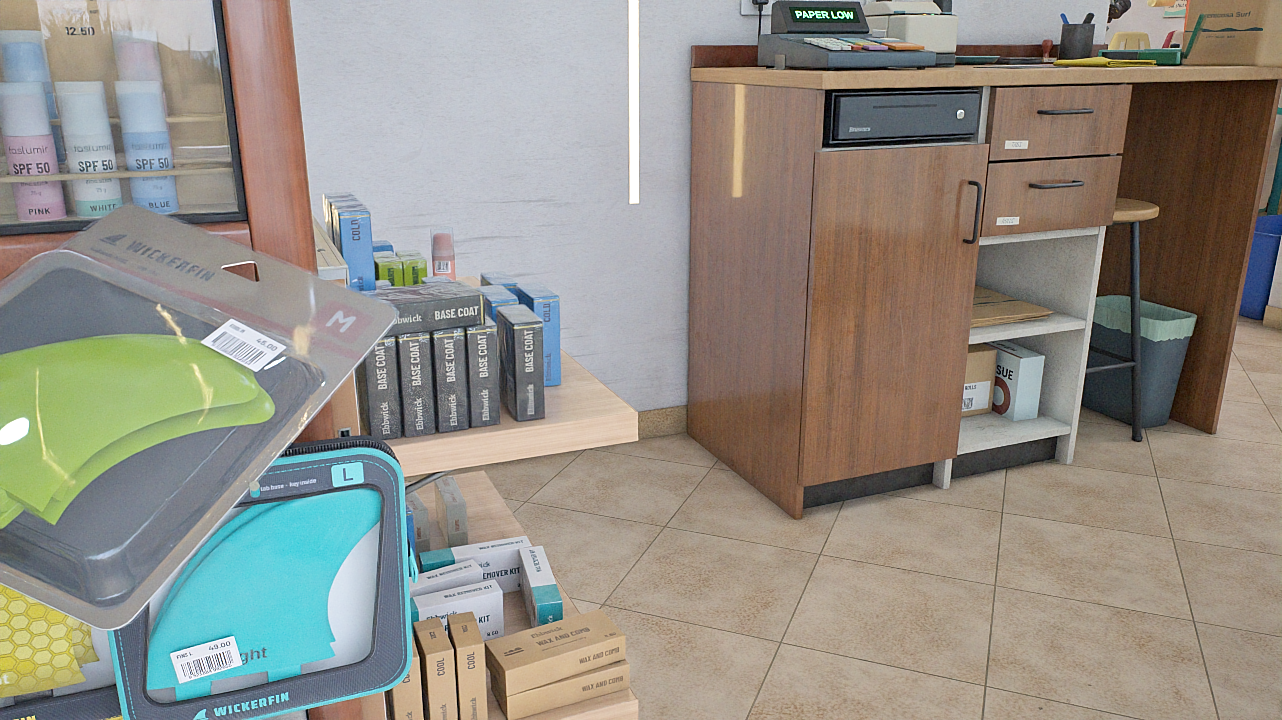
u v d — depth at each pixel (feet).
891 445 7.039
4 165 2.091
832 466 6.884
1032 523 6.912
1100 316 8.762
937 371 7.012
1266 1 7.243
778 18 6.996
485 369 2.538
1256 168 7.834
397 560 2.072
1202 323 8.431
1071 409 7.774
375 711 2.602
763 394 7.173
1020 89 6.602
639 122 7.633
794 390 6.762
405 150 7.016
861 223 6.411
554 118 7.367
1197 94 8.223
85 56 2.165
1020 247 8.067
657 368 8.303
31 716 2.002
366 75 6.777
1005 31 8.710
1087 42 8.537
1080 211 7.111
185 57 2.239
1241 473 7.713
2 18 2.089
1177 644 5.514
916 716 4.924
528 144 7.346
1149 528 6.837
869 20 7.516
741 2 7.661
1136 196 8.885
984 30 8.622
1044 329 7.393
